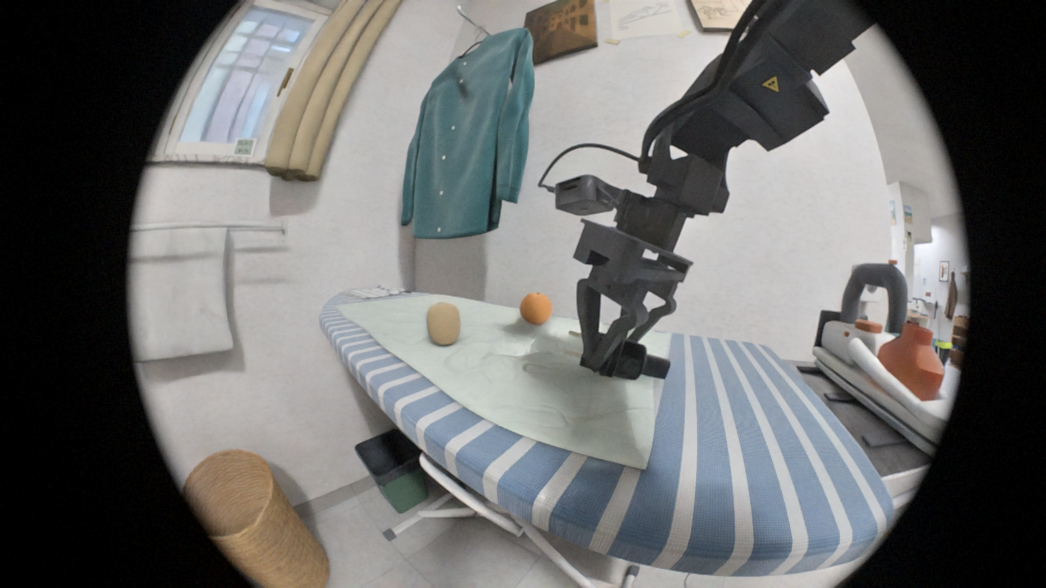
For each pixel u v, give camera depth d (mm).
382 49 510
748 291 366
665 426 133
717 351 270
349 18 275
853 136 177
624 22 405
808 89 51
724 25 265
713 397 162
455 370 202
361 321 307
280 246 428
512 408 154
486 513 104
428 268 833
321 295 565
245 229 292
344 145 544
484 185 468
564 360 247
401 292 577
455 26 728
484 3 672
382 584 246
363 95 535
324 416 543
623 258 123
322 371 560
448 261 768
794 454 75
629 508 74
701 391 174
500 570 428
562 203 219
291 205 439
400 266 827
